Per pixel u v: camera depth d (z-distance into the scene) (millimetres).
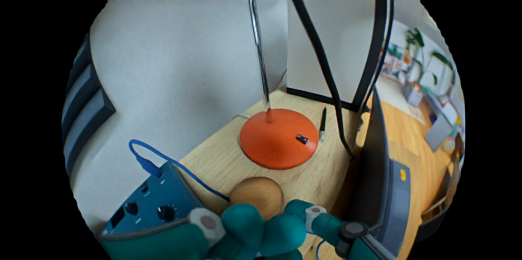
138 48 111
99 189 92
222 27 208
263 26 287
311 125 210
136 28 90
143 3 69
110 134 117
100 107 76
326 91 261
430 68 1413
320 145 196
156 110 184
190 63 200
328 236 51
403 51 2208
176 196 107
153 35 120
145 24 98
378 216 56
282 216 52
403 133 1195
